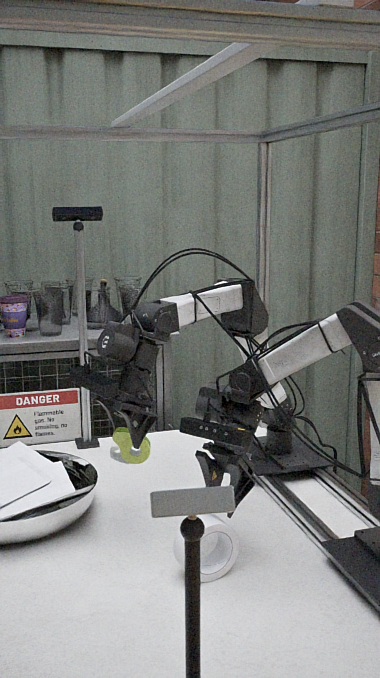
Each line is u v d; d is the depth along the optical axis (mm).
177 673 924
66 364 2329
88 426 1760
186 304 1311
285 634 1005
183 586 1130
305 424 2723
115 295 2399
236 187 2412
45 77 2173
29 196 2228
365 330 1043
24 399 1882
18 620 1041
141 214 2341
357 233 2587
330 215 2534
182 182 2356
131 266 2370
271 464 1552
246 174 2412
